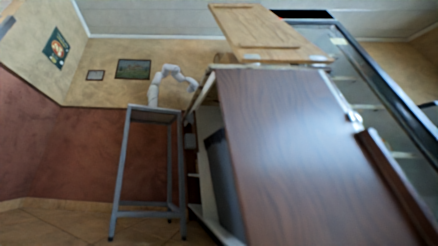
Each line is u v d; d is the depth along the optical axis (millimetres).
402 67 1799
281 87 656
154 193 1237
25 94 1207
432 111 852
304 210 444
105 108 1633
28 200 1234
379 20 1806
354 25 1879
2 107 1032
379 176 481
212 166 788
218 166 713
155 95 1299
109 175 1312
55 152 1422
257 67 716
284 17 1297
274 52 737
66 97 1725
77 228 853
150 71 1865
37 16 1297
